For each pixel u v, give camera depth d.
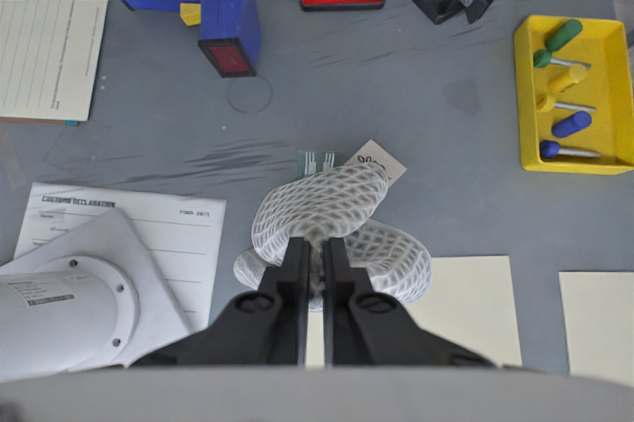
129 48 0.385
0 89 0.366
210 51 0.337
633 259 0.367
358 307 0.070
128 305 0.313
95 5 0.388
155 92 0.377
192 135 0.370
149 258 0.337
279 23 0.398
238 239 0.353
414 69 0.395
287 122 0.377
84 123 0.367
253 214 0.358
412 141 0.380
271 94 0.382
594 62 0.403
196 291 0.342
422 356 0.054
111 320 0.301
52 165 0.358
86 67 0.374
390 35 0.401
